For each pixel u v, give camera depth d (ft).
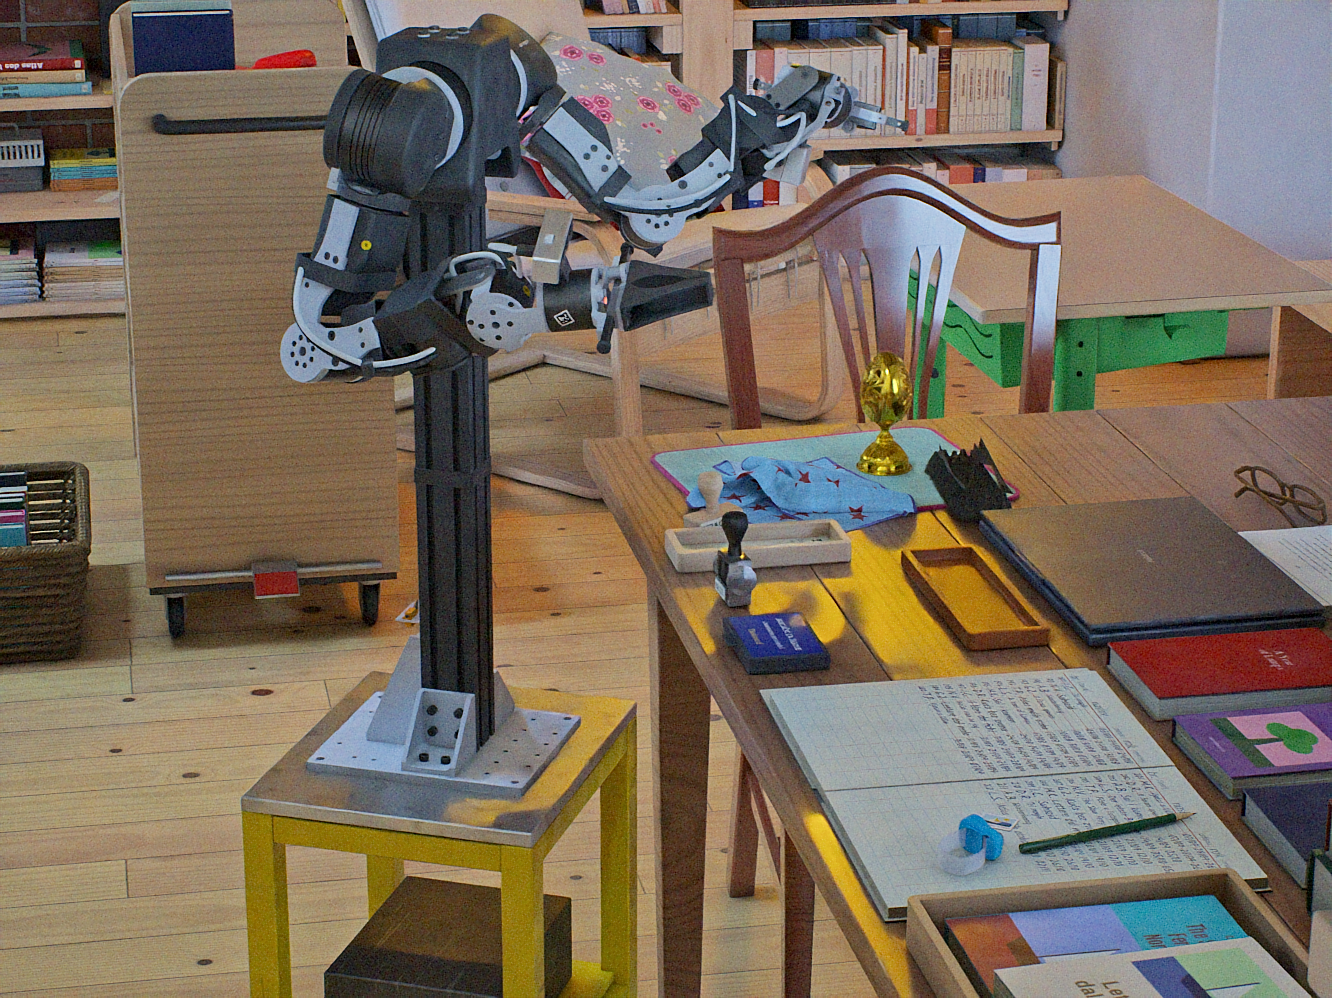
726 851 13.324
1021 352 13.016
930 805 7.804
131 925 12.628
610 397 19.945
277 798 10.116
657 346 17.823
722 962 12.323
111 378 20.345
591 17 21.827
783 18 22.116
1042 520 9.829
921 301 12.146
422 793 10.157
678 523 10.033
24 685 15.147
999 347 13.000
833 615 9.219
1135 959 6.706
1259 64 20.195
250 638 15.769
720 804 13.798
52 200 21.771
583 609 16.186
